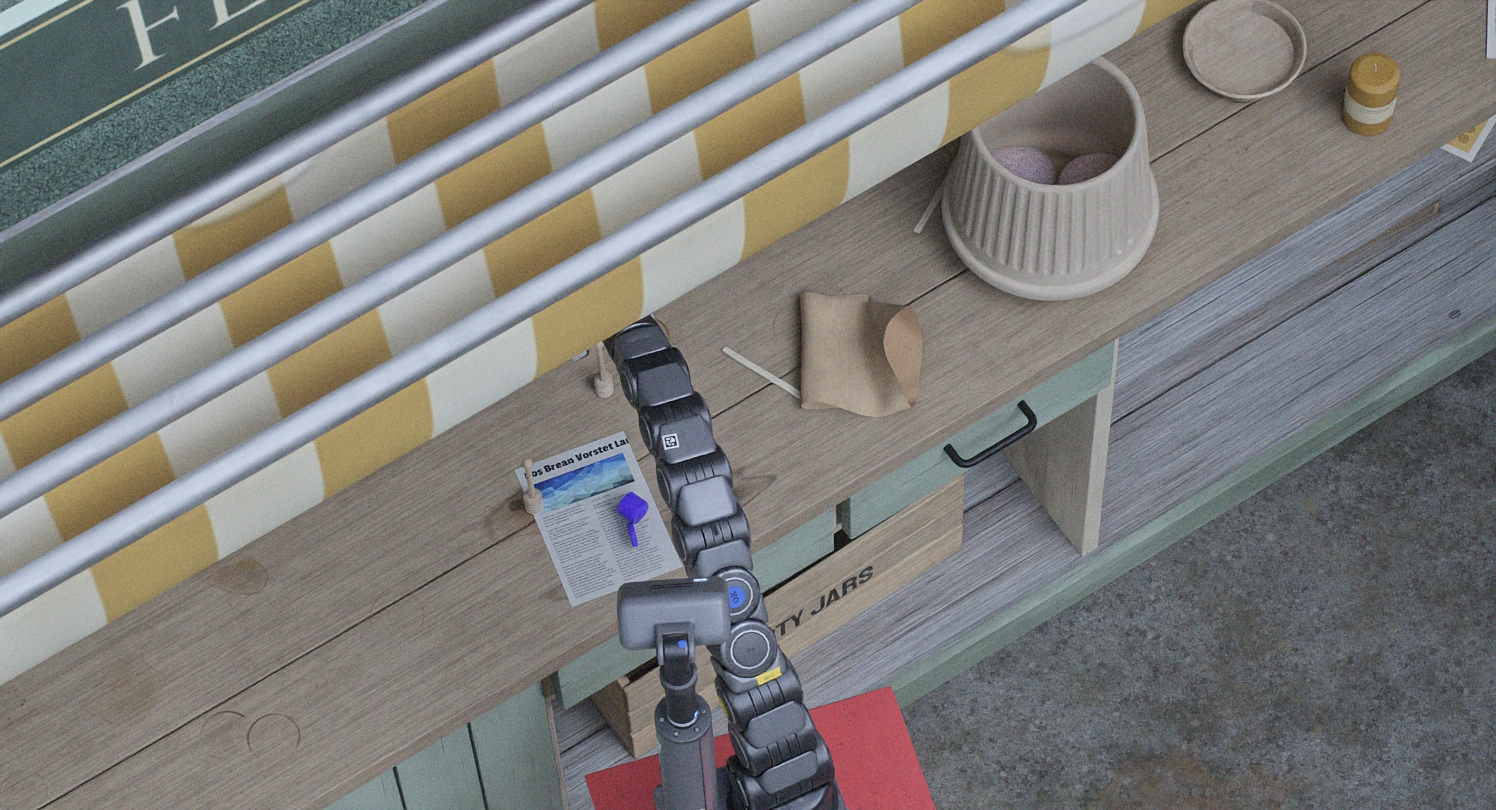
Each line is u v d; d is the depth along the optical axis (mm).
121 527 3092
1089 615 5399
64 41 3014
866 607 5269
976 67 3312
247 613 4490
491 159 3286
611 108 3327
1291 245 5054
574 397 4604
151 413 3137
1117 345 4837
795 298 4656
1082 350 4629
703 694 5159
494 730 4606
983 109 3383
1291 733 5314
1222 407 5399
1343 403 5413
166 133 3130
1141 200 4551
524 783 4770
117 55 3065
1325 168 4717
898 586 5281
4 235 3115
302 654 4468
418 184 3235
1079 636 5386
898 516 5114
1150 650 5374
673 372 4025
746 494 4542
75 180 3113
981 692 5352
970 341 4624
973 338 4626
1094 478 5118
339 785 4395
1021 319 4636
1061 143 4698
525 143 3296
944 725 5332
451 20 3439
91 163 3121
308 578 4508
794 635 5193
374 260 3294
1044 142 4699
